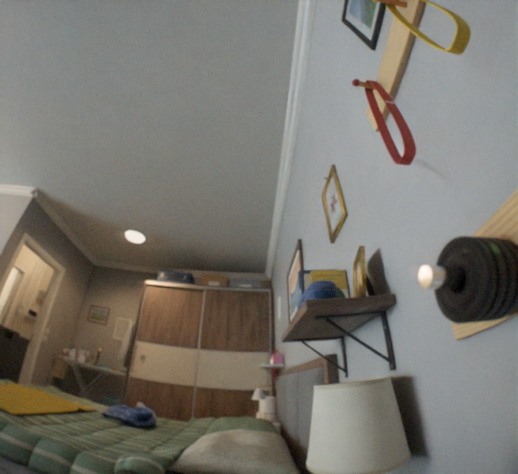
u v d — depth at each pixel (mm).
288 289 1959
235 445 712
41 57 1488
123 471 479
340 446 287
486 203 276
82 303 3497
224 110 1906
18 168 2359
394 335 464
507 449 135
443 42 349
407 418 338
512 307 175
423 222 423
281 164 2276
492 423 171
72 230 3305
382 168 601
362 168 726
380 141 613
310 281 834
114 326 3326
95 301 3558
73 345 2999
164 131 2043
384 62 537
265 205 2733
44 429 599
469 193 310
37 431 523
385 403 330
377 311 519
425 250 408
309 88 1500
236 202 2702
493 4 227
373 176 651
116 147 2161
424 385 327
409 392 360
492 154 267
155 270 4017
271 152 2203
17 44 1376
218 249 3467
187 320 3035
